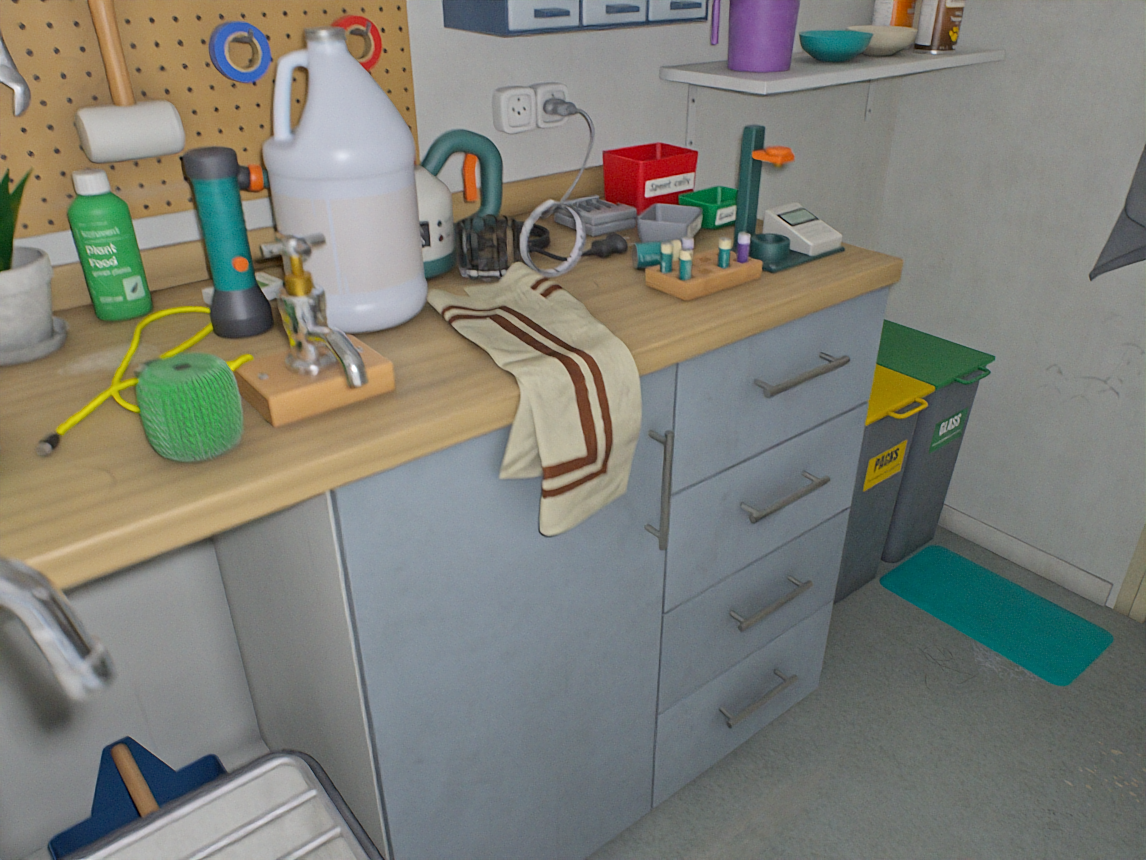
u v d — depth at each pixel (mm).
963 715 1624
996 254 1845
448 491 837
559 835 1199
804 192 1823
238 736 1421
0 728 1167
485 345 899
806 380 1093
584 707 1120
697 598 1192
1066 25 1613
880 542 1908
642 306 1023
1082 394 1794
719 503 1138
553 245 1230
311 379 785
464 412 797
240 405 731
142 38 960
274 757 771
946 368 1823
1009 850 1383
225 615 1320
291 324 778
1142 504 1768
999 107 1750
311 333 771
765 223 1207
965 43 1764
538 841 1172
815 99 1734
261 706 1358
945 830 1414
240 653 1360
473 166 1135
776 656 1410
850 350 1199
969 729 1595
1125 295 1674
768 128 1680
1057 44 1634
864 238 2025
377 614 840
